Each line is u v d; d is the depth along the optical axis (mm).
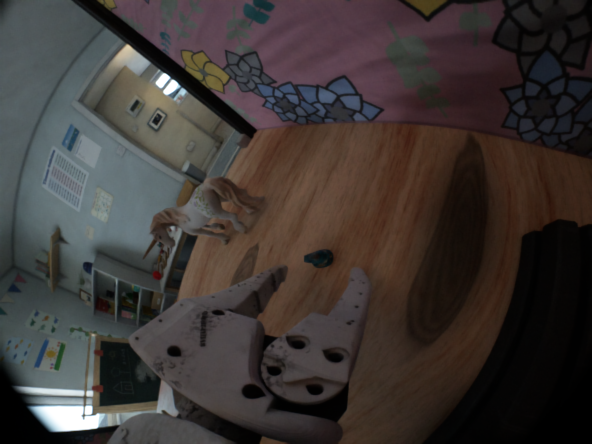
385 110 133
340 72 119
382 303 84
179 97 2855
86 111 553
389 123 145
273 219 177
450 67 61
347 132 172
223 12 86
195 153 2508
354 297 61
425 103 100
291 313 115
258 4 76
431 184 100
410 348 53
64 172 459
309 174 176
